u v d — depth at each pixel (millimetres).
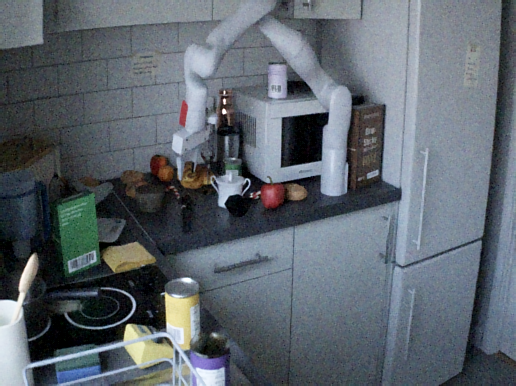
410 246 2196
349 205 2018
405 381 2397
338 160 2021
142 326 1192
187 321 1167
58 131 2034
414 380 2431
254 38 2365
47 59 1950
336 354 2222
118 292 1384
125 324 1255
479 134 2278
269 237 1921
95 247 1504
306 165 2168
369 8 2192
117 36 2068
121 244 1652
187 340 1178
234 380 1096
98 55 2048
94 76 2059
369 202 2066
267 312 1991
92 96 2073
